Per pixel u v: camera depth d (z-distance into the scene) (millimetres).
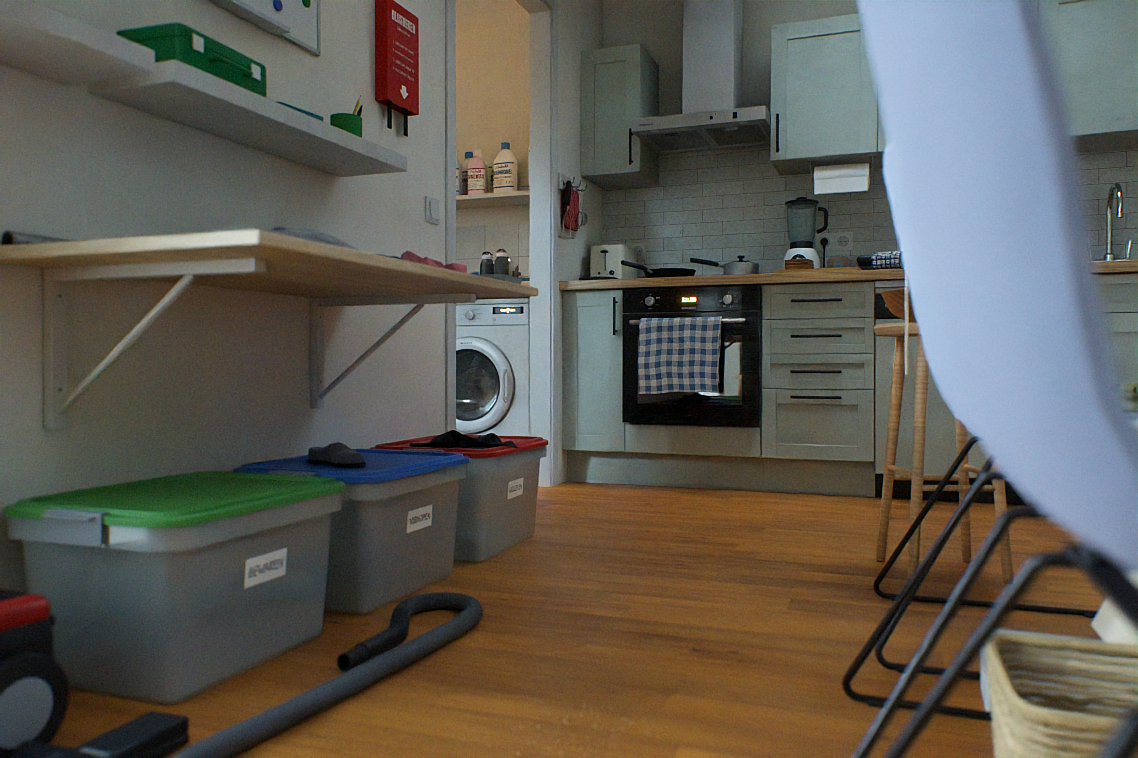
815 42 3847
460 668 1574
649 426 3867
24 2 1333
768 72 4246
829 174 3855
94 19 1697
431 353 2902
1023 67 393
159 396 1843
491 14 4768
